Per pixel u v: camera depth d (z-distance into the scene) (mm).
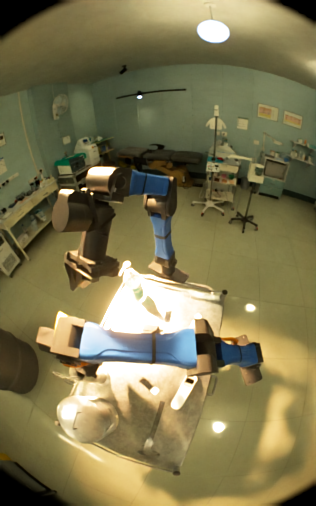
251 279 1764
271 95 1838
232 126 2633
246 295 1632
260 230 2349
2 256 1644
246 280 1760
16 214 1724
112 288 1768
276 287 1659
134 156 3057
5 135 1305
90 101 2678
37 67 669
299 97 1580
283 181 2737
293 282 1677
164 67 1971
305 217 2624
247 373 467
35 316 1485
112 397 434
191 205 2818
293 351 1142
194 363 217
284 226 2418
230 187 2930
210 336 265
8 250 1751
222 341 325
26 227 2331
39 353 1195
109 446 287
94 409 308
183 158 2876
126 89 2467
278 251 2035
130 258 2062
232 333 1371
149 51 1217
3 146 1369
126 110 2870
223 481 352
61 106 1773
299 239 2189
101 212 292
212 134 2892
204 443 701
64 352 199
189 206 2835
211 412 901
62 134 2323
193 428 352
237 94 2091
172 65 1911
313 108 1590
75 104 2345
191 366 218
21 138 1629
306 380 902
